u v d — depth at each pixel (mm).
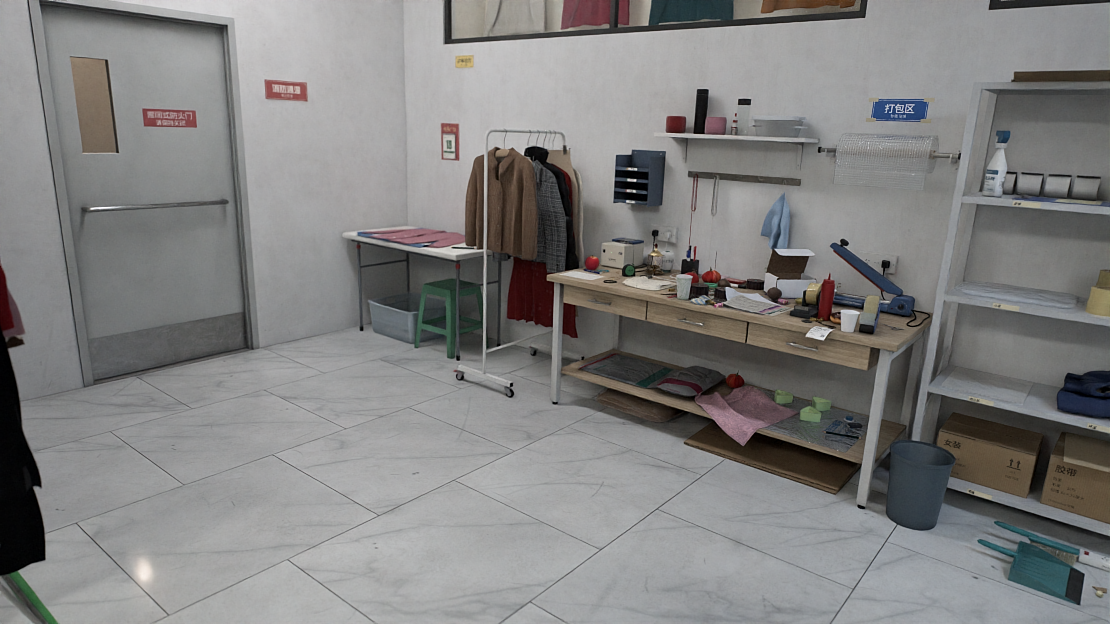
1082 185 2812
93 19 3795
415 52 5230
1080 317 2639
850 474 3304
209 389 4082
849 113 3414
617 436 3653
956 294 2920
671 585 2467
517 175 3925
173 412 3749
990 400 2876
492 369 4590
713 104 3841
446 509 2902
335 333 5242
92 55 3822
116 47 3902
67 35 3719
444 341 5145
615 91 4214
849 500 3092
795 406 3599
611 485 3147
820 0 3682
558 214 4083
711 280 3760
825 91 3466
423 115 5297
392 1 5145
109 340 4150
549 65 4484
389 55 5211
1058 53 2873
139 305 4244
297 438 3497
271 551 2578
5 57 3497
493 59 4768
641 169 4006
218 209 4502
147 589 2348
